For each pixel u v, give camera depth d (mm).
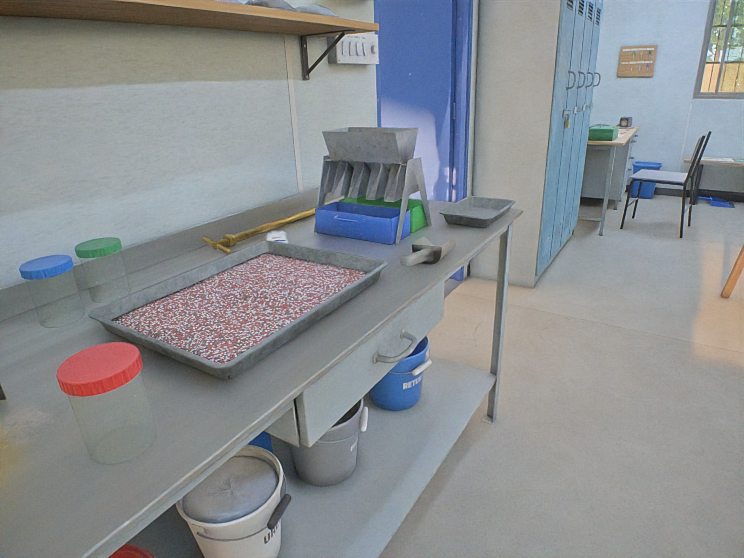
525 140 2606
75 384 469
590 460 1562
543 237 2783
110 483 494
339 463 1231
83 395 476
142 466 516
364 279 897
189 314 838
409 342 955
